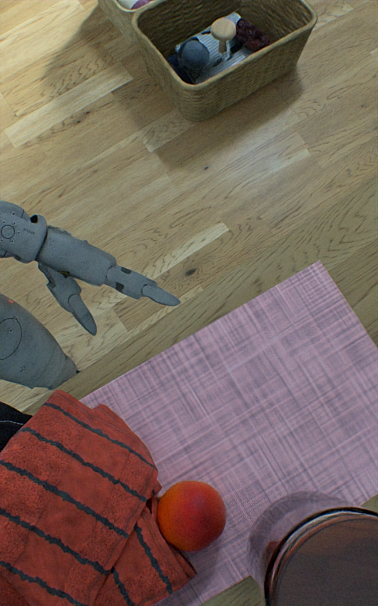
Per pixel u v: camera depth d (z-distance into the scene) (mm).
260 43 1479
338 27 1618
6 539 418
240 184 1505
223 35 1422
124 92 1566
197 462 524
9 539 419
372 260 568
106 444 488
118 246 1467
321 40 1607
